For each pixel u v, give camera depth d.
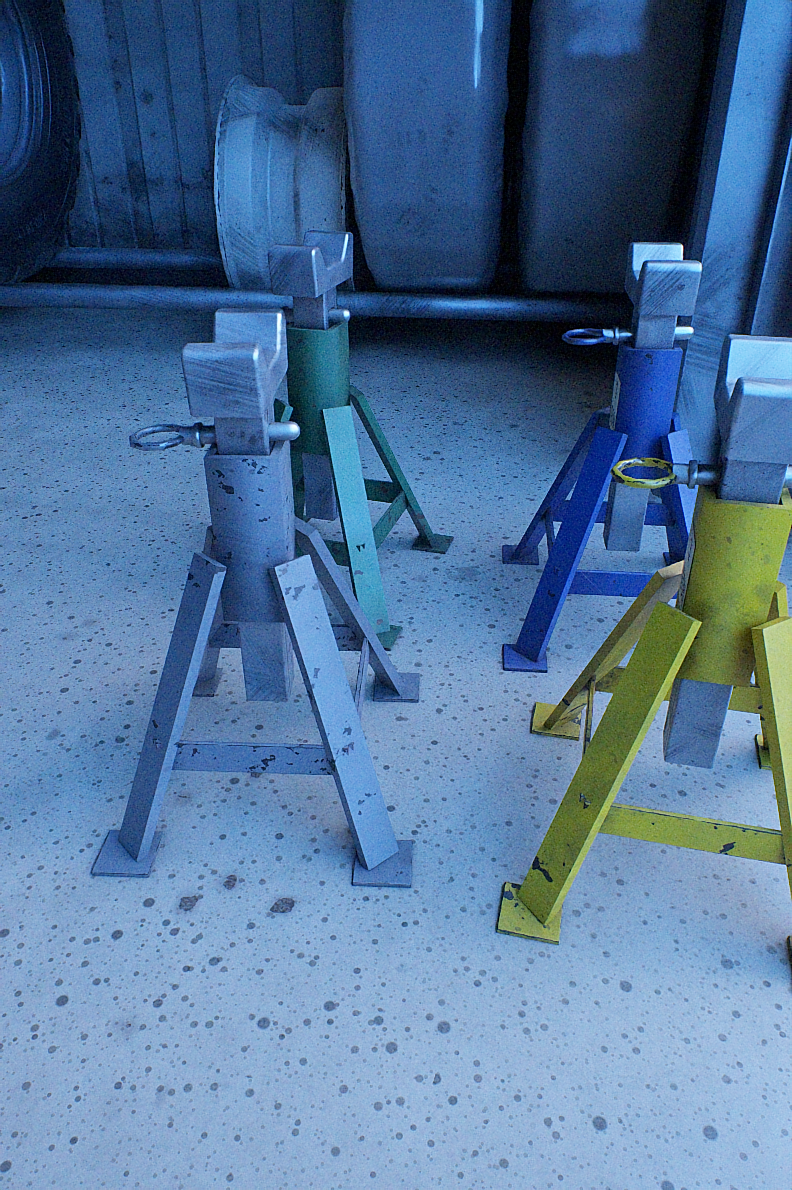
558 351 1.672
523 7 1.789
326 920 0.568
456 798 0.661
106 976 0.534
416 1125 0.458
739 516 0.480
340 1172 0.438
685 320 0.980
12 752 0.708
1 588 0.930
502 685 0.780
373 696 0.763
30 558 0.986
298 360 0.811
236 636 0.723
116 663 0.812
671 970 0.535
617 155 1.219
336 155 1.441
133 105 1.995
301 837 0.628
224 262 1.528
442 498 1.114
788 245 0.961
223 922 0.567
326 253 0.799
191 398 0.494
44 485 1.156
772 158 0.917
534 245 1.362
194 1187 0.433
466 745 0.712
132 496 1.125
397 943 0.552
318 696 0.576
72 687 0.781
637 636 0.625
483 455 1.234
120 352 1.686
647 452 0.777
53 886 0.592
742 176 0.929
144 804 0.602
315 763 0.594
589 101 1.179
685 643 0.507
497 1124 0.458
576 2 1.132
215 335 0.547
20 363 1.629
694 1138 0.451
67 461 1.225
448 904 0.578
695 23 1.130
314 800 0.660
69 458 1.235
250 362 0.478
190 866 0.606
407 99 1.207
